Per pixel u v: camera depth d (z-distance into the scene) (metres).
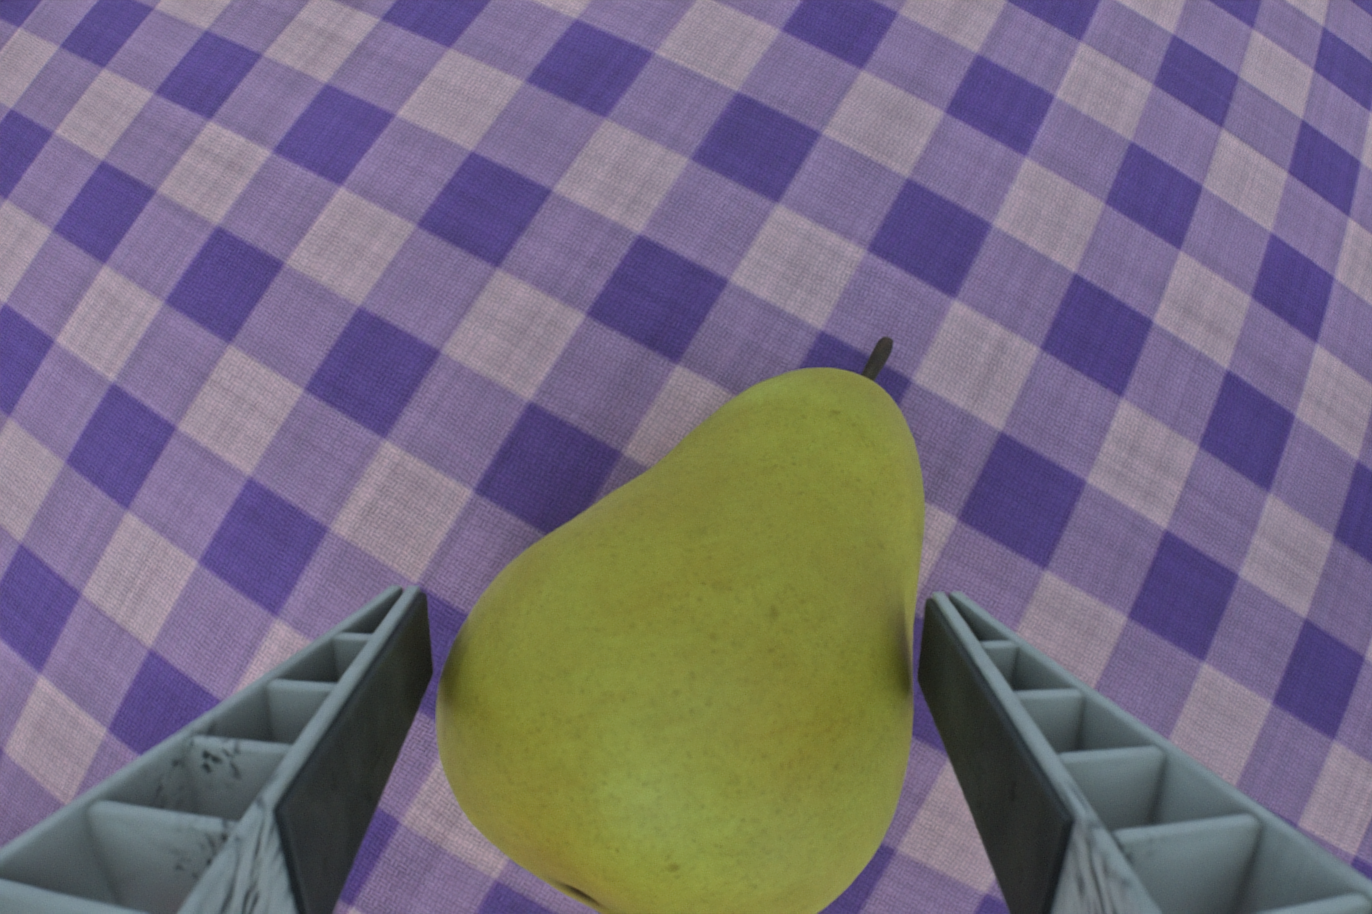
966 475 0.190
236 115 0.203
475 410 0.190
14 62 0.206
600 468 0.188
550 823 0.117
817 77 0.208
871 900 0.172
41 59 0.207
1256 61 0.216
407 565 0.183
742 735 0.114
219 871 0.070
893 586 0.141
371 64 0.206
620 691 0.115
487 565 0.184
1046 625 0.184
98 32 0.208
